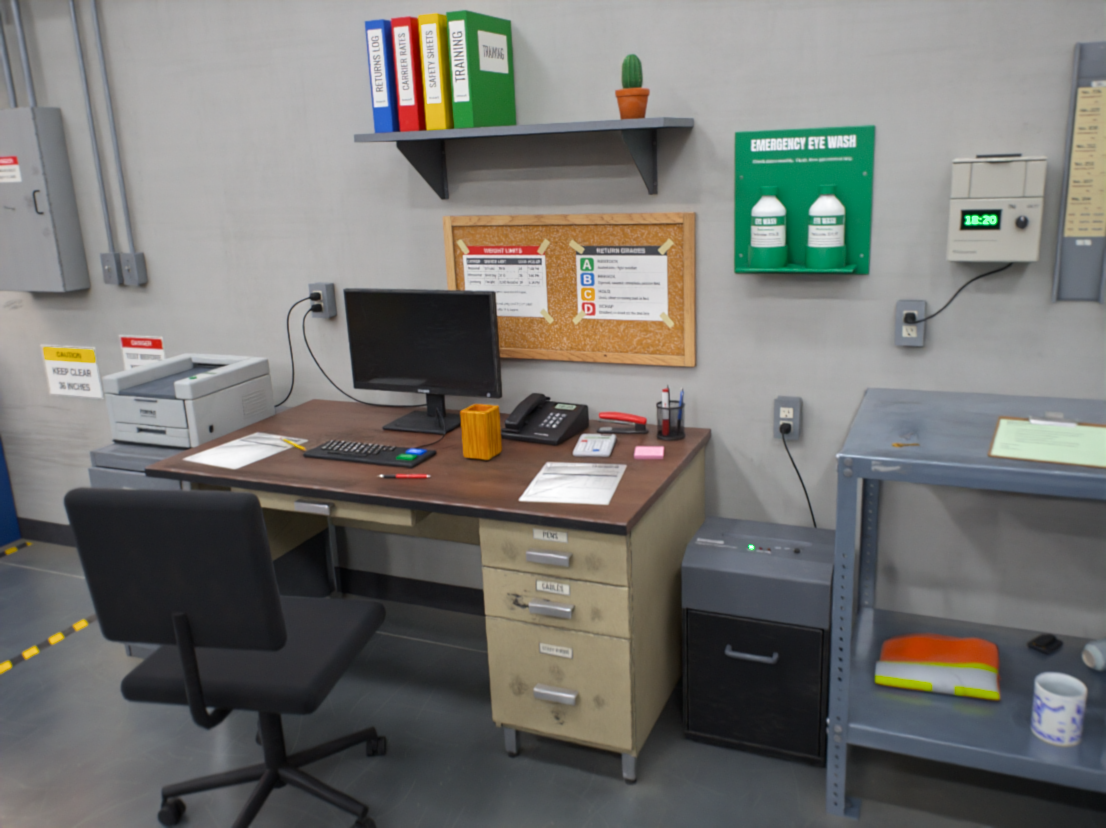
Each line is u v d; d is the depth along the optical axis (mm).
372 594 3472
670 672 2585
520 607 2338
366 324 2923
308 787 2276
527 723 2424
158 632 1965
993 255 2265
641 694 2347
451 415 2988
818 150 2473
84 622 3384
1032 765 2040
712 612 2431
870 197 2453
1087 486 1855
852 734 2187
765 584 2346
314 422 3023
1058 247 2290
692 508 2690
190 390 2840
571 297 2850
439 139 2896
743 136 2538
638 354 2805
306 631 2268
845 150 2447
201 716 1996
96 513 1874
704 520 2829
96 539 1899
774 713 2428
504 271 2913
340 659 2157
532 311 2911
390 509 2418
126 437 2990
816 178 2493
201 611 1921
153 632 1967
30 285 3588
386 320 2890
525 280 2893
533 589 2309
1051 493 1884
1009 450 1996
